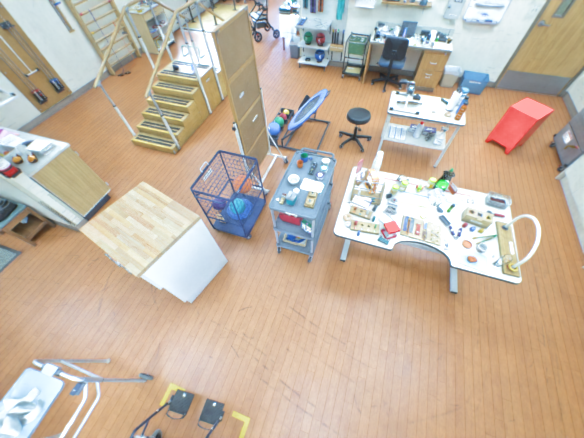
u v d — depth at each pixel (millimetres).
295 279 2738
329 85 4940
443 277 2716
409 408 2093
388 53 4261
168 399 2161
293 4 6033
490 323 2448
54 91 4504
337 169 3654
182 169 3720
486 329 2419
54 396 1484
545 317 2468
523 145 3858
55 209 2808
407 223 2199
